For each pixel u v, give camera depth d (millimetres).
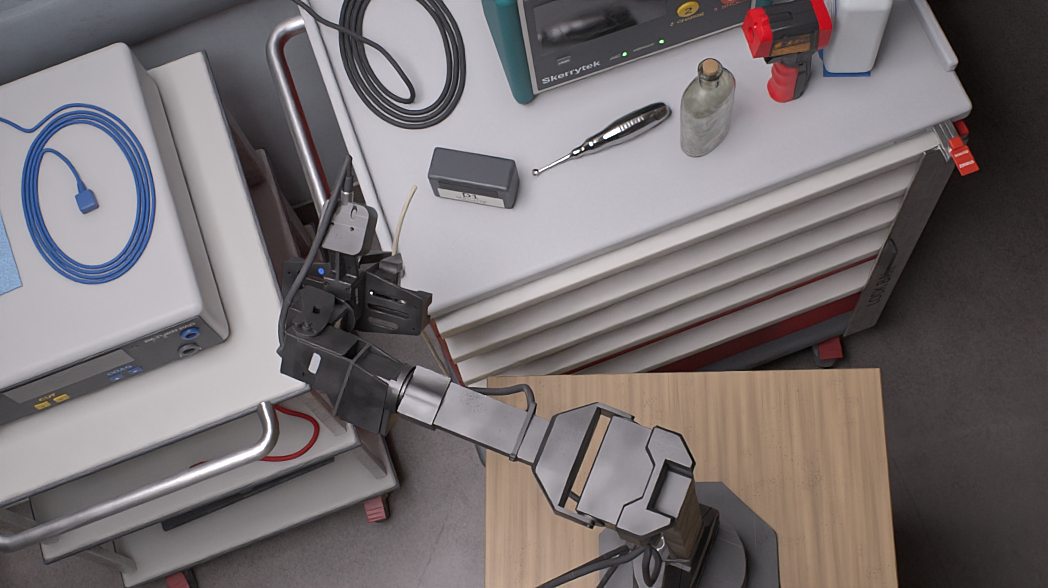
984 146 2648
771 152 1630
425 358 2621
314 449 2045
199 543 2354
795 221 1752
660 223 1617
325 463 2363
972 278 2567
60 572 2556
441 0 1732
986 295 2554
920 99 1633
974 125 2664
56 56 1927
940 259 2585
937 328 2543
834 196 1758
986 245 2585
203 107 1883
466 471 2543
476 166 1594
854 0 1493
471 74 1702
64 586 2547
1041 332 2522
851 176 1648
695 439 1616
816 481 1586
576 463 1177
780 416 1615
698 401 1630
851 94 1644
